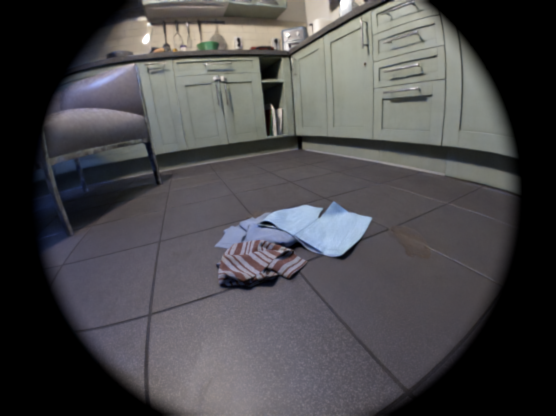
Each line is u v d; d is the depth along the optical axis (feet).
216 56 5.375
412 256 1.483
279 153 6.802
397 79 3.295
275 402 0.734
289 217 2.189
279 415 0.683
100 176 5.198
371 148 4.445
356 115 4.377
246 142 6.558
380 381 0.756
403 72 3.185
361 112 4.233
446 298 1.087
